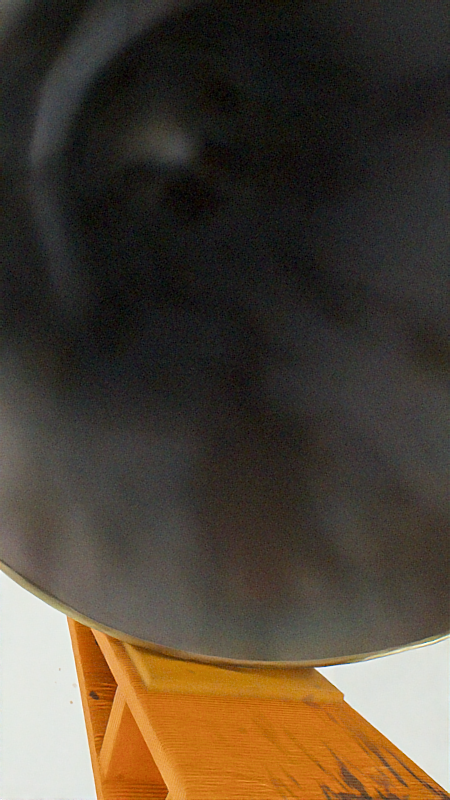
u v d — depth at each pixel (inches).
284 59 6.46
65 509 4.11
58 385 4.99
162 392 5.54
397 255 5.44
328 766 3.28
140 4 5.84
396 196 5.56
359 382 5.11
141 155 8.44
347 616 3.82
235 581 4.07
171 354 6.02
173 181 8.41
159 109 8.29
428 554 3.94
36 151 6.24
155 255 7.63
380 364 5.09
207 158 8.29
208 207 8.13
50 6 4.58
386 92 5.43
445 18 4.49
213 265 7.26
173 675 3.55
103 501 4.34
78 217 7.31
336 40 5.60
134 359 5.83
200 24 6.64
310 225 6.55
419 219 5.30
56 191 6.93
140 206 8.32
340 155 6.25
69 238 6.78
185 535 4.32
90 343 5.70
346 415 4.96
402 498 4.27
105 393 5.27
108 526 4.19
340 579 4.01
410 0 4.61
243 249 7.21
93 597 3.73
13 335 4.90
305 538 4.29
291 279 6.39
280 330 5.99
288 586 4.03
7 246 5.34
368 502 4.36
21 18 4.29
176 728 3.30
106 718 3.91
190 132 8.33
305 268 6.32
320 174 6.56
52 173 6.85
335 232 6.19
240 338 6.13
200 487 4.69
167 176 8.44
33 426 4.46
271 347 5.88
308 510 4.46
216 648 3.69
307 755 3.31
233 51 7.03
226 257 7.27
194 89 8.06
